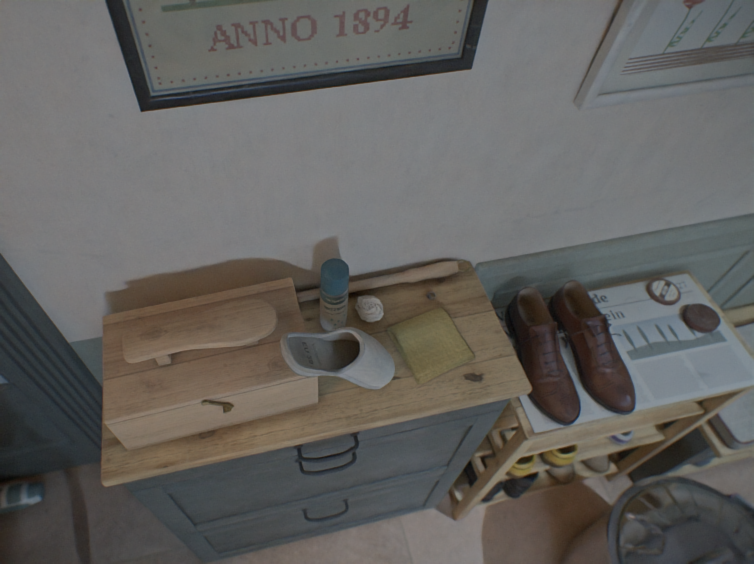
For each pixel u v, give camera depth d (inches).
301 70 28.08
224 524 52.78
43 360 42.76
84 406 50.10
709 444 58.97
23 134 28.01
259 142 31.77
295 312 37.19
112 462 36.13
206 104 28.99
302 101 30.18
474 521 70.41
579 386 47.48
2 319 37.97
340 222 39.06
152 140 30.03
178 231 36.14
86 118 28.08
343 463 46.45
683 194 46.02
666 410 54.71
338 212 38.16
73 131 28.51
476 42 28.63
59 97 26.85
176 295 41.60
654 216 47.78
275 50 26.87
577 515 70.91
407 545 68.71
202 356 35.13
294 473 45.63
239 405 35.42
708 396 47.32
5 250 34.07
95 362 46.51
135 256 37.14
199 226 36.20
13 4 23.09
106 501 71.67
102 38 25.04
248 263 40.45
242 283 42.24
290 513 55.09
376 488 54.79
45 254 35.11
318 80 28.34
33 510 70.96
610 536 52.51
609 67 31.79
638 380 47.86
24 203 31.51
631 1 28.55
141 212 34.07
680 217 48.88
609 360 46.43
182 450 36.63
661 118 37.83
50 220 32.95
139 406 33.07
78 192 31.74
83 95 27.04
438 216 41.02
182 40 25.44
